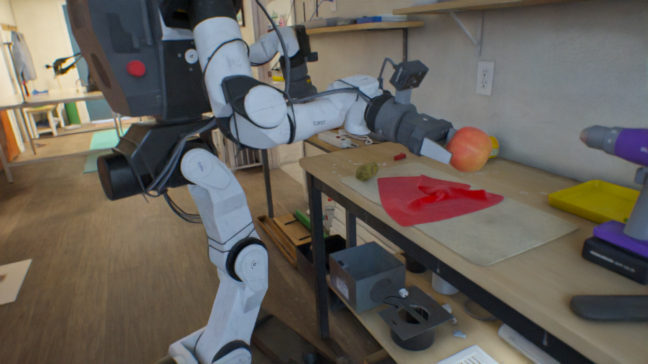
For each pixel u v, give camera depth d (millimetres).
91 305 1996
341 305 1882
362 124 856
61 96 4186
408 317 1241
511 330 1208
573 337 559
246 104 666
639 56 902
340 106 787
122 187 891
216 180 1019
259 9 3428
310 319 1827
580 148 1081
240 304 1219
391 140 799
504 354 1182
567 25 1041
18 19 6201
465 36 1370
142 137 892
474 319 1337
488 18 1267
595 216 851
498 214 917
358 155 1440
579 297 600
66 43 6602
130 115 853
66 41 6584
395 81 749
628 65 928
